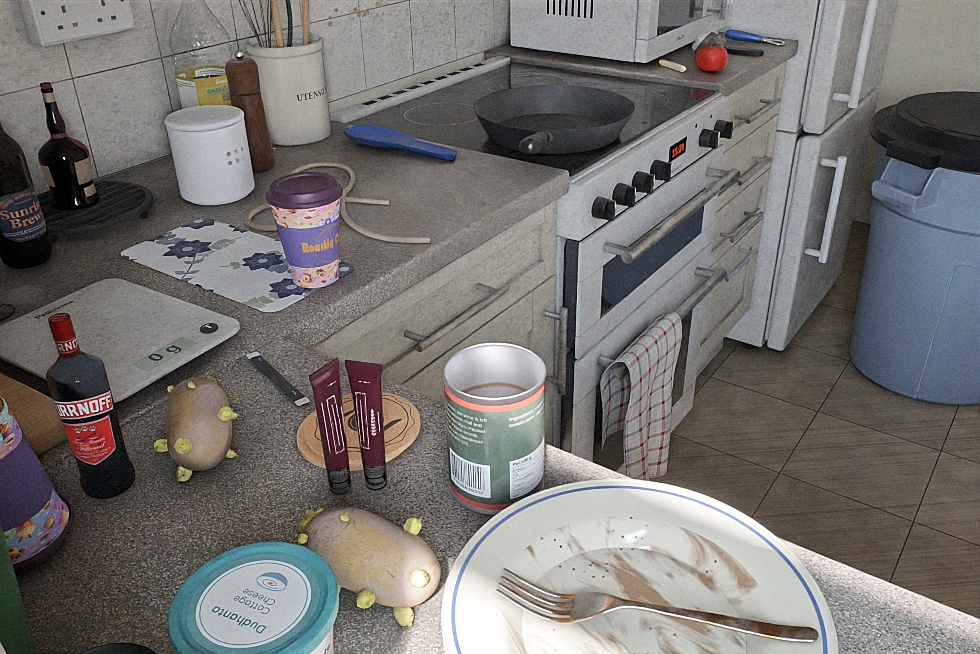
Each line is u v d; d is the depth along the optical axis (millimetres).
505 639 518
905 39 3026
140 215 1174
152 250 1079
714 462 2117
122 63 1294
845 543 1870
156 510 663
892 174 2129
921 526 1911
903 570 1799
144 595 589
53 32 1164
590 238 1384
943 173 2021
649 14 1797
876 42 2369
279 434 745
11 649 463
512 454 625
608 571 580
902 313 2248
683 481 2057
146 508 665
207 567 474
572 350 1524
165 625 566
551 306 1436
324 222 939
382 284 1011
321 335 947
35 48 1183
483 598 542
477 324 1256
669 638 531
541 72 1891
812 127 2160
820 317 2732
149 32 1316
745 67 1856
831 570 597
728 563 570
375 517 585
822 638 507
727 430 2228
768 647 511
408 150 1385
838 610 567
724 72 1822
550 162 1375
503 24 2067
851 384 2402
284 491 680
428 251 1071
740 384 2412
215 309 945
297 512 658
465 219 1153
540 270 1370
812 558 607
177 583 598
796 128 2186
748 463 2111
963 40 2926
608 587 568
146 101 1344
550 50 1969
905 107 2200
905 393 2336
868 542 1871
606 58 1897
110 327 877
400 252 1065
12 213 1005
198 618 445
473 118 1595
